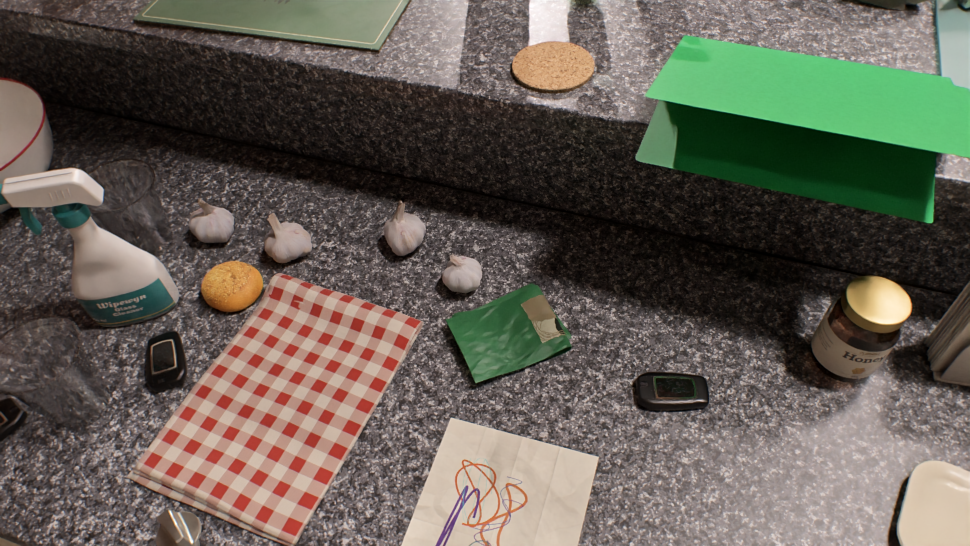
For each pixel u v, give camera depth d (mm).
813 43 895
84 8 1024
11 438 823
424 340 882
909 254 869
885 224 848
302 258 975
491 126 936
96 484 783
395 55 919
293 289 917
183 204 1051
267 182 1072
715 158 771
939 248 848
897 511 726
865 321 738
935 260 863
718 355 850
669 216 952
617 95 848
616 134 836
